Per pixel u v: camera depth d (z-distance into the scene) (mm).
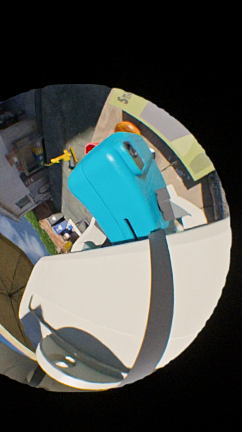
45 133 1937
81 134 1245
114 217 69
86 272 59
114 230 78
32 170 3466
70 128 1282
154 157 235
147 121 121
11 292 1787
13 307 1442
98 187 60
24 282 2270
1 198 3909
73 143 1561
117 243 86
